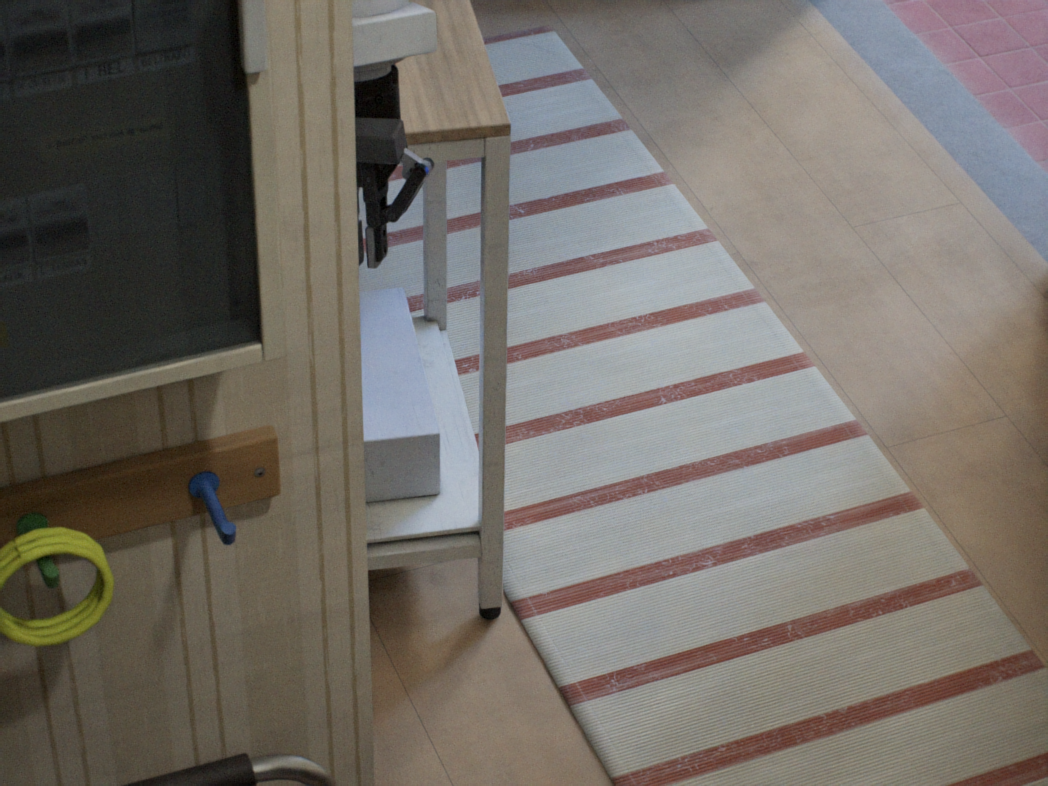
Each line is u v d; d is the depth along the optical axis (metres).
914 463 3.451
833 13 4.348
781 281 3.761
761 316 3.687
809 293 3.740
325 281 1.674
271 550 1.804
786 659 3.154
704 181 3.955
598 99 4.120
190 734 1.888
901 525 3.347
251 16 1.395
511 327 3.656
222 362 1.550
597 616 3.207
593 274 3.757
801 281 3.762
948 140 4.054
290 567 1.821
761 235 3.849
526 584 3.249
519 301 3.703
